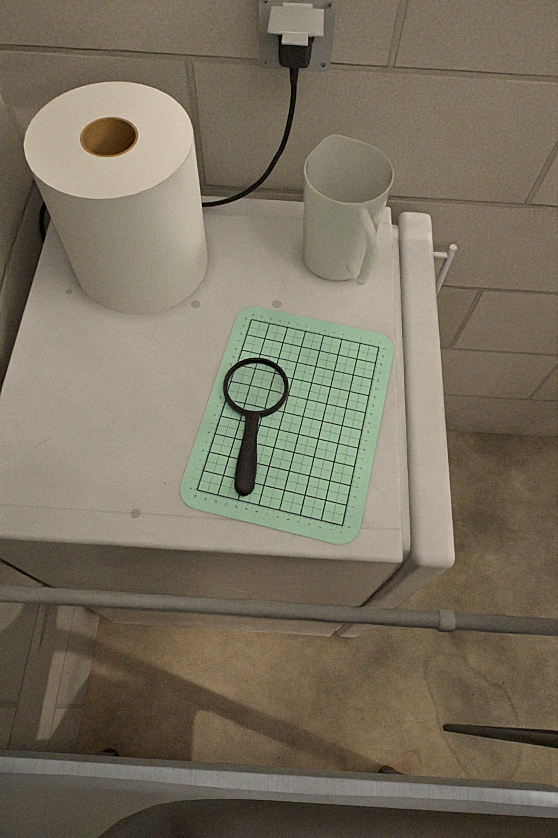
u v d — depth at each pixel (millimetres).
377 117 824
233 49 750
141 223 689
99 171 662
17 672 1000
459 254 1058
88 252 732
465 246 1039
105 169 664
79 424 761
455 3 687
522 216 970
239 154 892
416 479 744
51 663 1158
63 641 1219
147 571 829
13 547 739
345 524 710
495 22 703
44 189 669
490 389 1482
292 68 692
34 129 689
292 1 646
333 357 809
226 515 712
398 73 766
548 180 903
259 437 756
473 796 648
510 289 1136
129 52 761
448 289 1146
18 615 990
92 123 694
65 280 857
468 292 1151
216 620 1272
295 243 895
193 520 711
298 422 766
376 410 776
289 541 702
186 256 784
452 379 1449
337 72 769
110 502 718
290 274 870
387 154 878
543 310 1187
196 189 739
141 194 654
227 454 745
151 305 822
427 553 704
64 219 695
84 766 652
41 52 767
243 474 715
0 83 810
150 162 670
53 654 1166
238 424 763
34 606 1056
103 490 724
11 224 881
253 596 967
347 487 730
